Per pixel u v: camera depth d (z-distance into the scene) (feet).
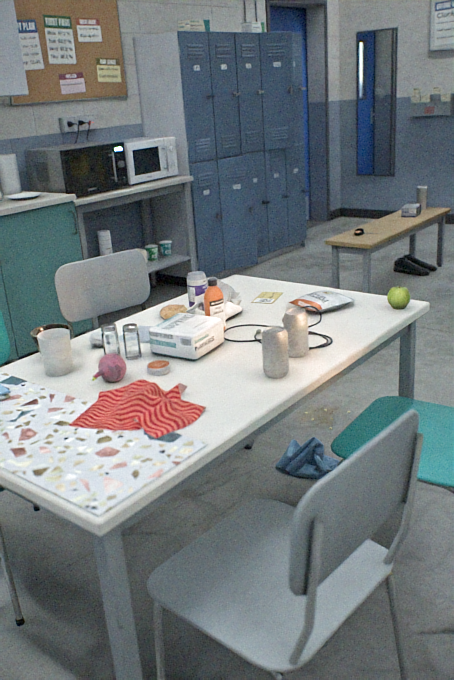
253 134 17.347
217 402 5.179
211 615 4.392
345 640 6.012
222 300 6.552
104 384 5.648
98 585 6.906
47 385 5.709
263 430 5.239
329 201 23.591
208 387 5.450
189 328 6.034
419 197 16.767
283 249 19.624
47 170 13.325
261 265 18.632
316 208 23.880
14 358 12.332
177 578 4.747
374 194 23.343
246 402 5.145
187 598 4.554
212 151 16.236
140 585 6.864
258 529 5.207
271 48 17.069
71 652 6.097
